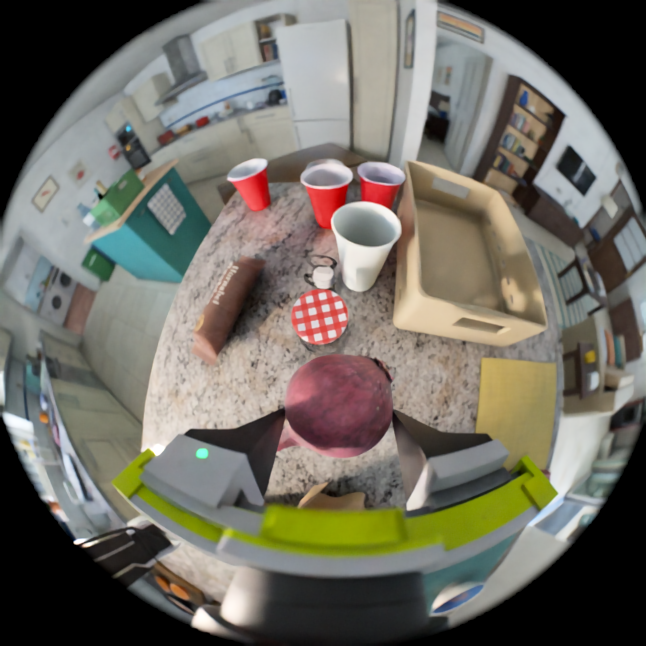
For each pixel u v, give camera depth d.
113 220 0.658
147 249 0.990
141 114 0.847
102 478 0.237
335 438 0.087
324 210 0.343
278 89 1.258
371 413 0.092
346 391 0.094
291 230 0.410
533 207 1.390
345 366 0.107
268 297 0.354
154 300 1.485
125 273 1.726
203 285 0.379
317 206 0.339
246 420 0.279
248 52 0.559
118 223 0.637
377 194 0.319
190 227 1.315
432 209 0.405
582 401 0.479
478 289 0.321
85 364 1.141
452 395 0.267
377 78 0.804
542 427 0.198
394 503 0.210
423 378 0.283
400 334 0.312
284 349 0.318
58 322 1.514
